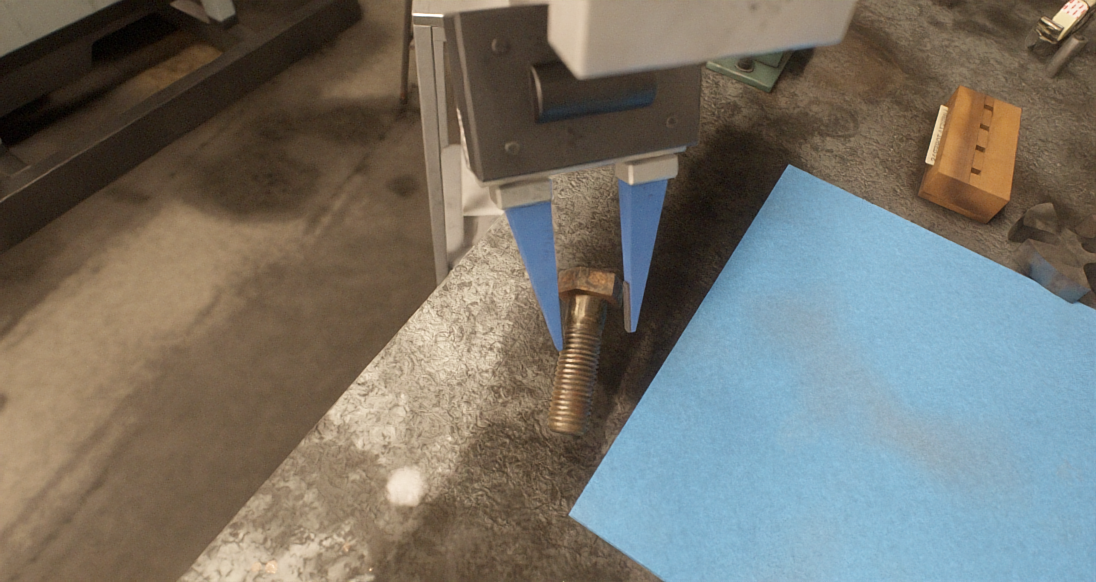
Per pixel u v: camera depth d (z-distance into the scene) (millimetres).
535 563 330
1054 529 368
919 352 435
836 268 473
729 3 167
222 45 1891
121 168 1603
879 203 528
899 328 445
